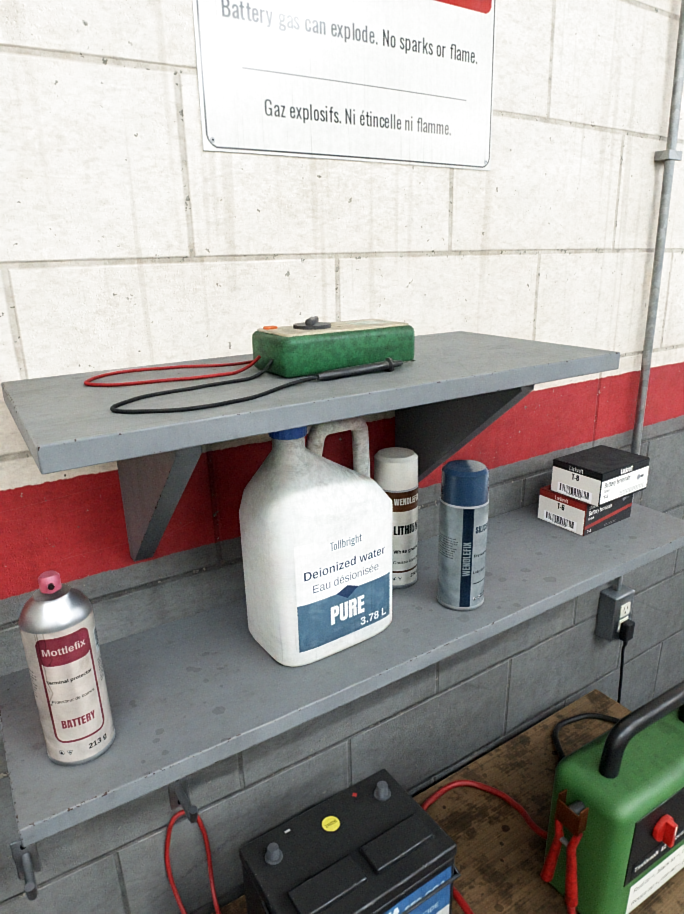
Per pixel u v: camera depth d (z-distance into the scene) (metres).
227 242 0.754
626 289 1.201
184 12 0.663
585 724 1.321
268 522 0.691
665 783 0.873
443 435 0.874
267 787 1.016
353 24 0.767
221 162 0.726
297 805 1.065
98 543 0.760
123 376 0.670
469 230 0.953
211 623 0.835
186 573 0.837
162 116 0.678
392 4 0.789
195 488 0.813
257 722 0.655
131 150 0.670
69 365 0.692
